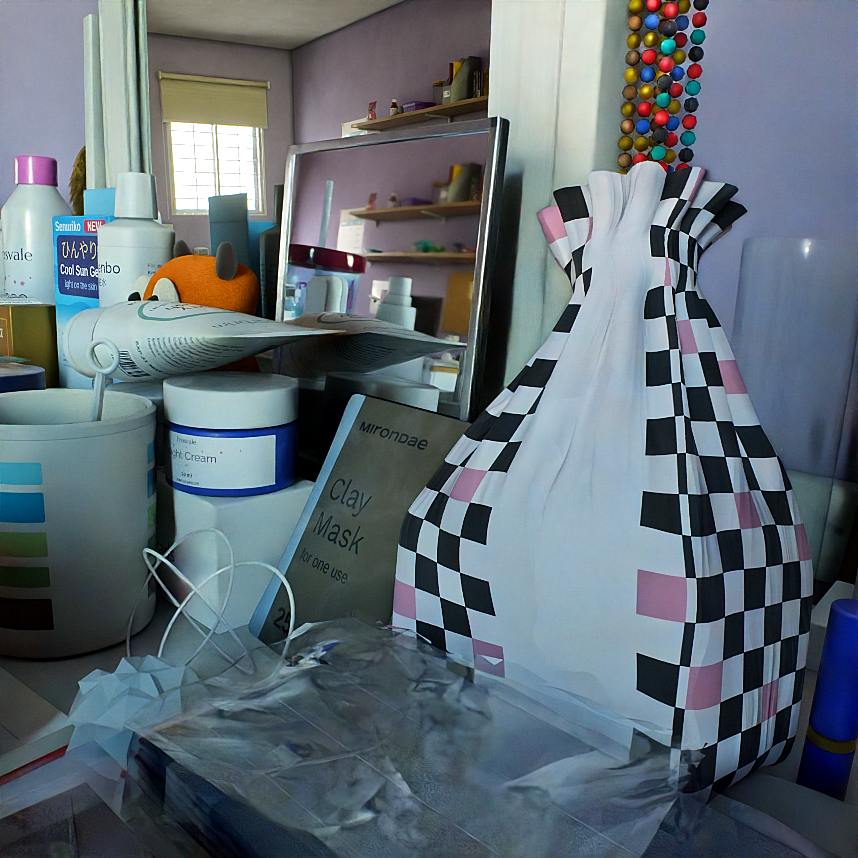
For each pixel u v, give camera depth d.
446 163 0.302
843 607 0.229
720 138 0.431
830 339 0.408
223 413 0.320
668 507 0.207
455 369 0.304
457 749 0.195
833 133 0.393
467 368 0.297
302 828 0.161
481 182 0.289
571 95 0.290
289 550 0.335
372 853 0.147
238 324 0.325
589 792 0.177
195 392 0.318
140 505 0.313
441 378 0.310
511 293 0.341
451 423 0.303
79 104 0.887
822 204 0.401
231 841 0.163
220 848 0.168
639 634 0.208
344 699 0.211
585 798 0.175
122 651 0.311
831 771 0.234
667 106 0.274
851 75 0.383
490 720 0.204
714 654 0.201
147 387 0.386
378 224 0.334
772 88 0.409
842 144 0.391
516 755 0.199
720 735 0.205
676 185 0.235
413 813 0.159
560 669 0.232
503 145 0.283
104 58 0.641
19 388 0.439
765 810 0.212
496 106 0.332
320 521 0.326
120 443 0.297
